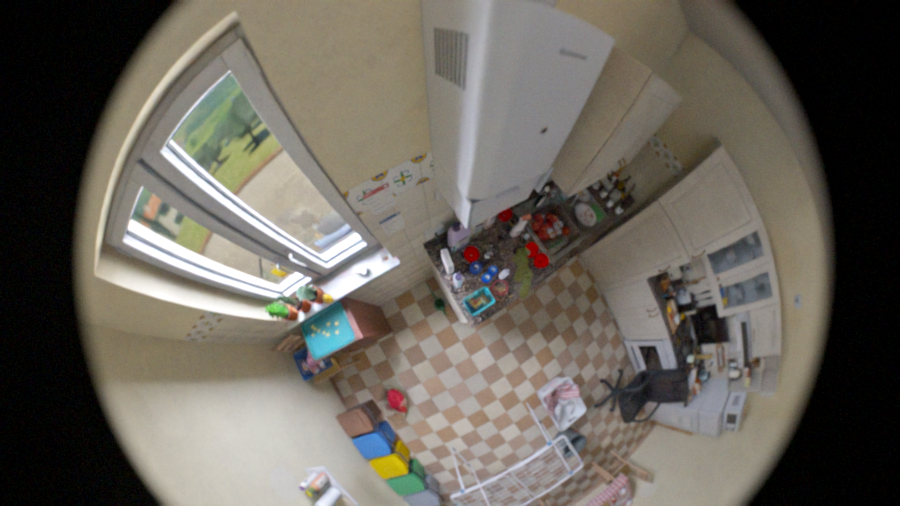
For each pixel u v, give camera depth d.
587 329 2.004
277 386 0.968
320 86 0.248
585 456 1.412
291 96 0.223
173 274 0.247
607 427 1.539
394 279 1.575
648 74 0.200
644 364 1.537
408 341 1.960
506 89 0.252
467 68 0.239
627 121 0.382
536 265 1.279
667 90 0.248
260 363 0.933
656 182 1.194
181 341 0.306
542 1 0.120
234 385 0.577
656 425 1.318
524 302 2.109
